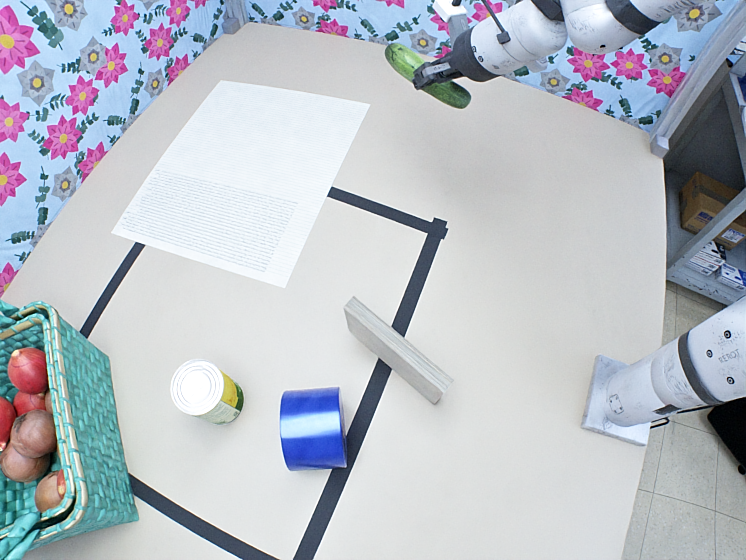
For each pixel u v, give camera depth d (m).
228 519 0.526
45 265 0.716
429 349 0.650
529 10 0.376
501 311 0.679
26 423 0.470
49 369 0.460
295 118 0.886
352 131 0.865
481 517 0.530
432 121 0.883
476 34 0.459
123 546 0.493
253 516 0.530
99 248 0.734
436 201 0.781
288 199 0.782
